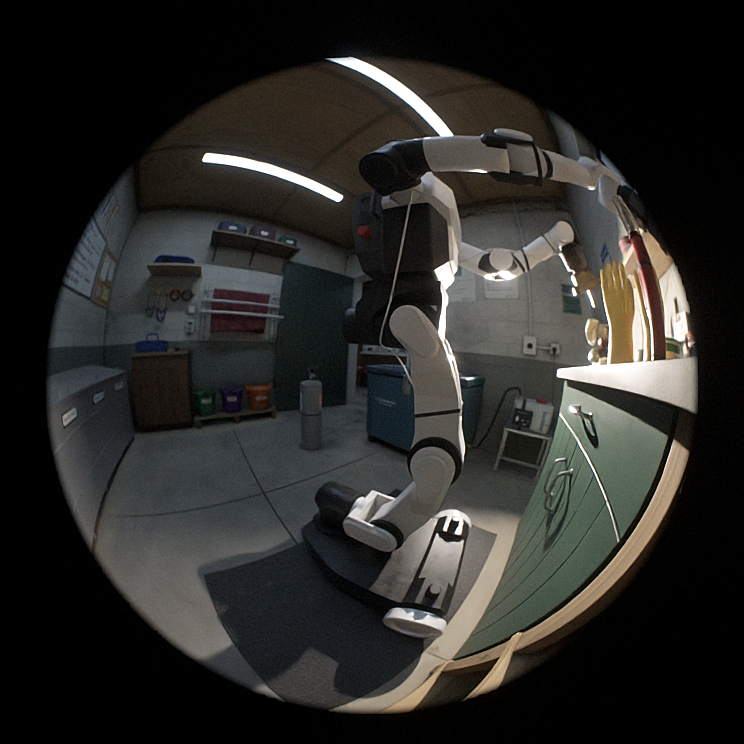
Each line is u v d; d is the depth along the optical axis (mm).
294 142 766
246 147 629
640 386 66
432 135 691
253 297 2133
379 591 401
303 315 2670
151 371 1188
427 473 428
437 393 444
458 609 369
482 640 127
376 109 451
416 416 477
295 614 341
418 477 440
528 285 1371
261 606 329
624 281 144
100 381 431
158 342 1236
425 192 313
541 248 367
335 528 661
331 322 2982
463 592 448
